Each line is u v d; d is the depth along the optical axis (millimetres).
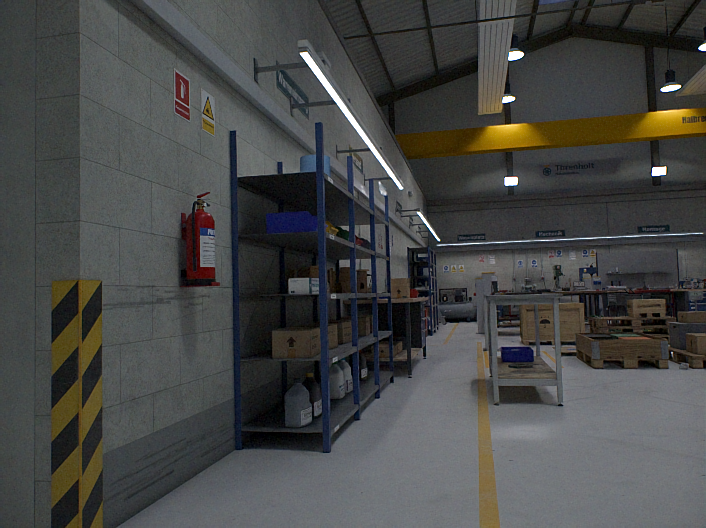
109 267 2372
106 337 2335
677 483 2688
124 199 2492
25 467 2204
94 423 2229
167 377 2779
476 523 2287
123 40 2531
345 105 4637
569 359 7599
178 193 2952
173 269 2874
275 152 4442
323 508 2495
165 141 2846
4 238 2275
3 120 2303
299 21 5221
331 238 3626
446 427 3938
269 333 4161
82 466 2153
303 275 4673
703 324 7025
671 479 2746
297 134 4824
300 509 2490
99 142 2339
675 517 2292
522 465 3032
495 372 4667
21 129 2282
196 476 2998
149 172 2694
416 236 14426
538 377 4632
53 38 2270
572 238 17330
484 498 2560
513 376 4691
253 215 3947
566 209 17892
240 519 2396
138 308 2564
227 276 3495
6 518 2212
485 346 9006
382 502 2547
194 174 3130
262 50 4247
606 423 3926
